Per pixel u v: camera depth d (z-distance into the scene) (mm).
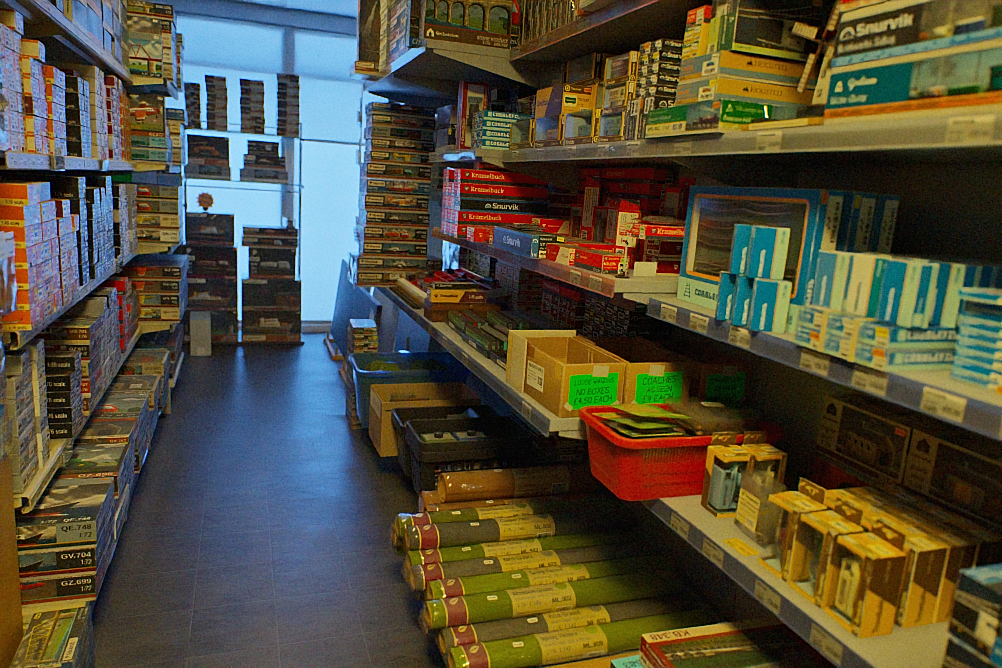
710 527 1389
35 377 1747
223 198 5476
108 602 2058
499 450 2496
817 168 1622
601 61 2066
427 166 3432
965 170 1290
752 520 1339
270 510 2686
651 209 2149
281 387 4242
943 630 1095
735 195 1442
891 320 1043
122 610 2026
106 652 1848
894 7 1001
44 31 2116
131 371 3085
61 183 2122
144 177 5187
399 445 2801
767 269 1283
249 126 5028
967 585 902
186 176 4954
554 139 2105
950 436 1263
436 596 1785
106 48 2691
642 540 2340
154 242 3454
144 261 3634
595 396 1660
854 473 1418
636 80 1719
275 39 5307
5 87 1593
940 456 1244
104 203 2479
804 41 1411
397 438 2848
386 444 2904
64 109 2018
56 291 1807
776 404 1750
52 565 1714
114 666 1798
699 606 1986
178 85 3716
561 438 2665
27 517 1718
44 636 1586
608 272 1708
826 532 1117
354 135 5626
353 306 4645
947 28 921
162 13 3381
